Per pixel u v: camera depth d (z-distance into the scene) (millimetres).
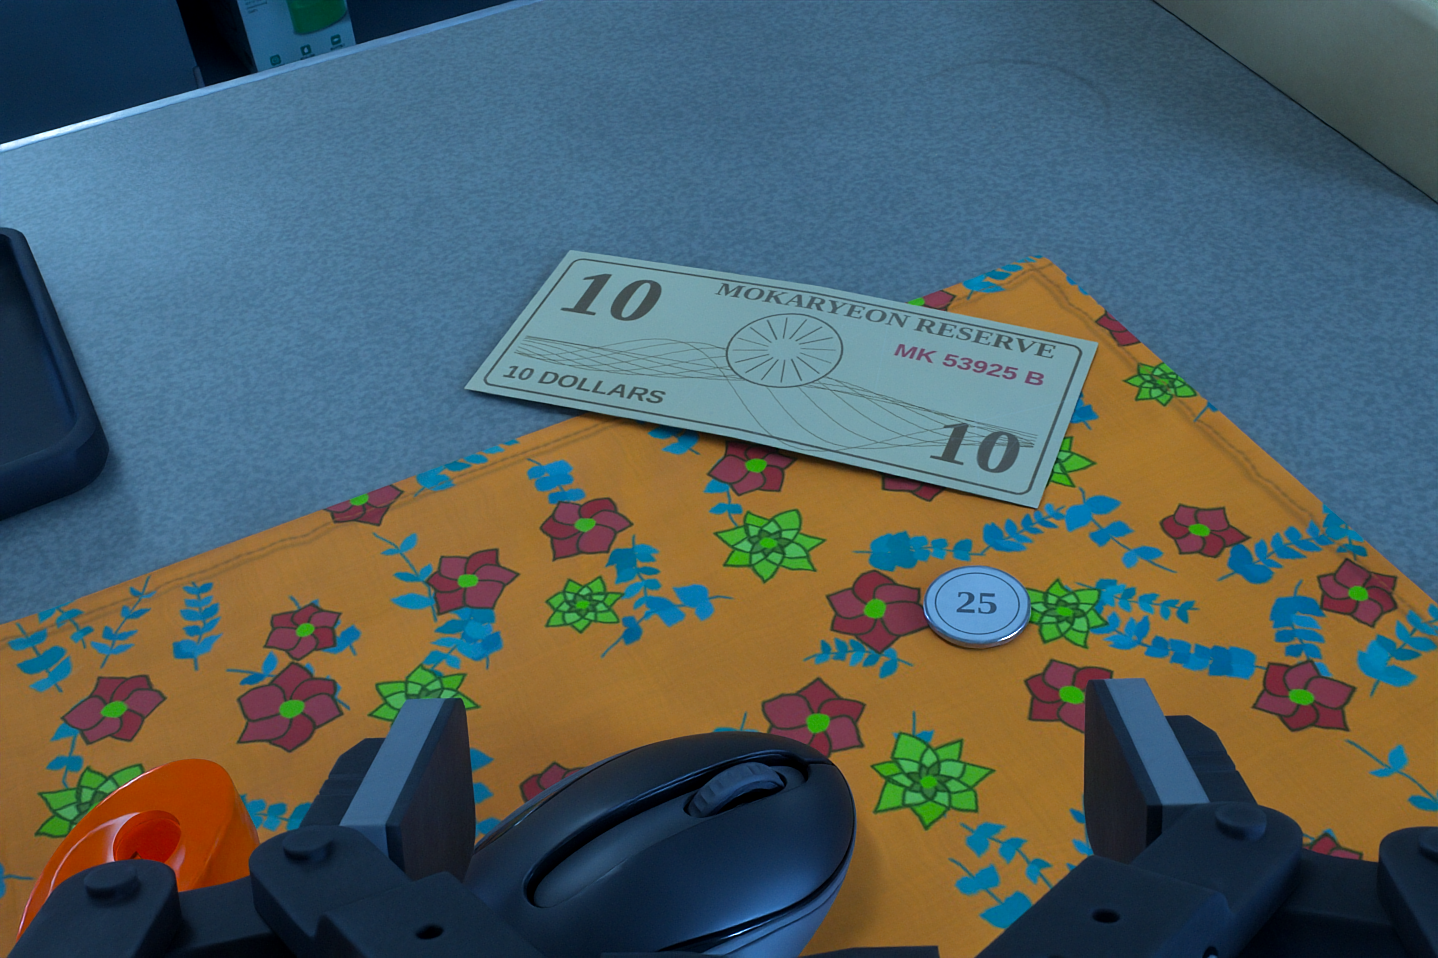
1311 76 517
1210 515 397
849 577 391
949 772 348
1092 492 406
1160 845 166
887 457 416
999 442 419
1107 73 551
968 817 340
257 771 361
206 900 174
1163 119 528
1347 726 349
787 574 393
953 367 440
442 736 202
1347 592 377
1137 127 526
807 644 377
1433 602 373
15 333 481
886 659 372
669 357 451
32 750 370
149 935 159
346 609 395
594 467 426
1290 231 480
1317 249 472
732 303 467
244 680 381
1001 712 359
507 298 483
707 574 395
